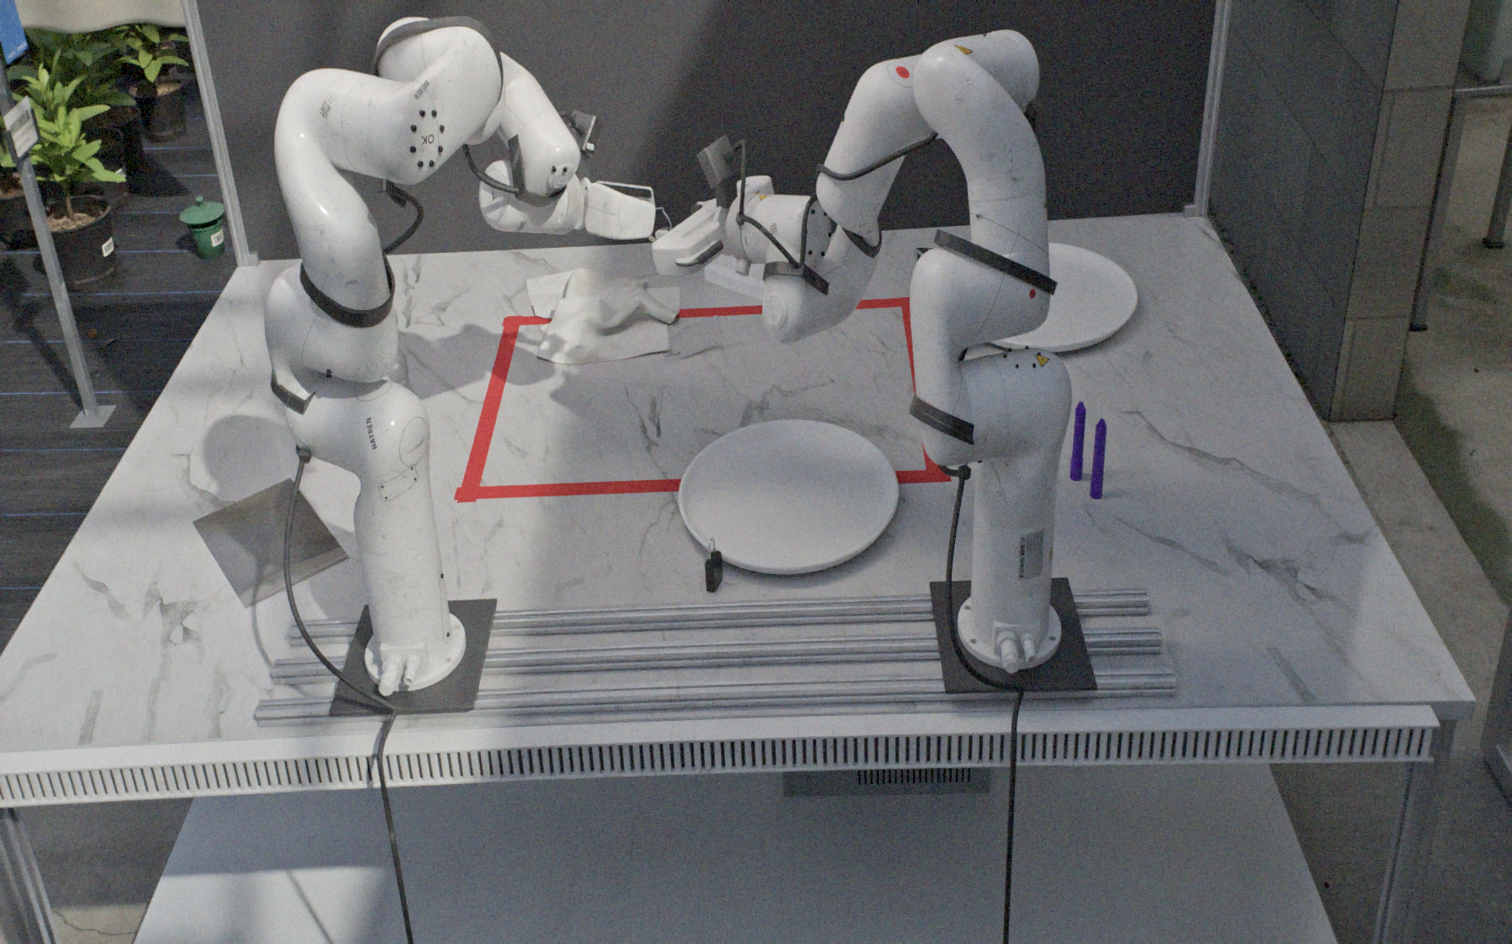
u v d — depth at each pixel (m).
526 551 2.005
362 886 2.290
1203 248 2.547
